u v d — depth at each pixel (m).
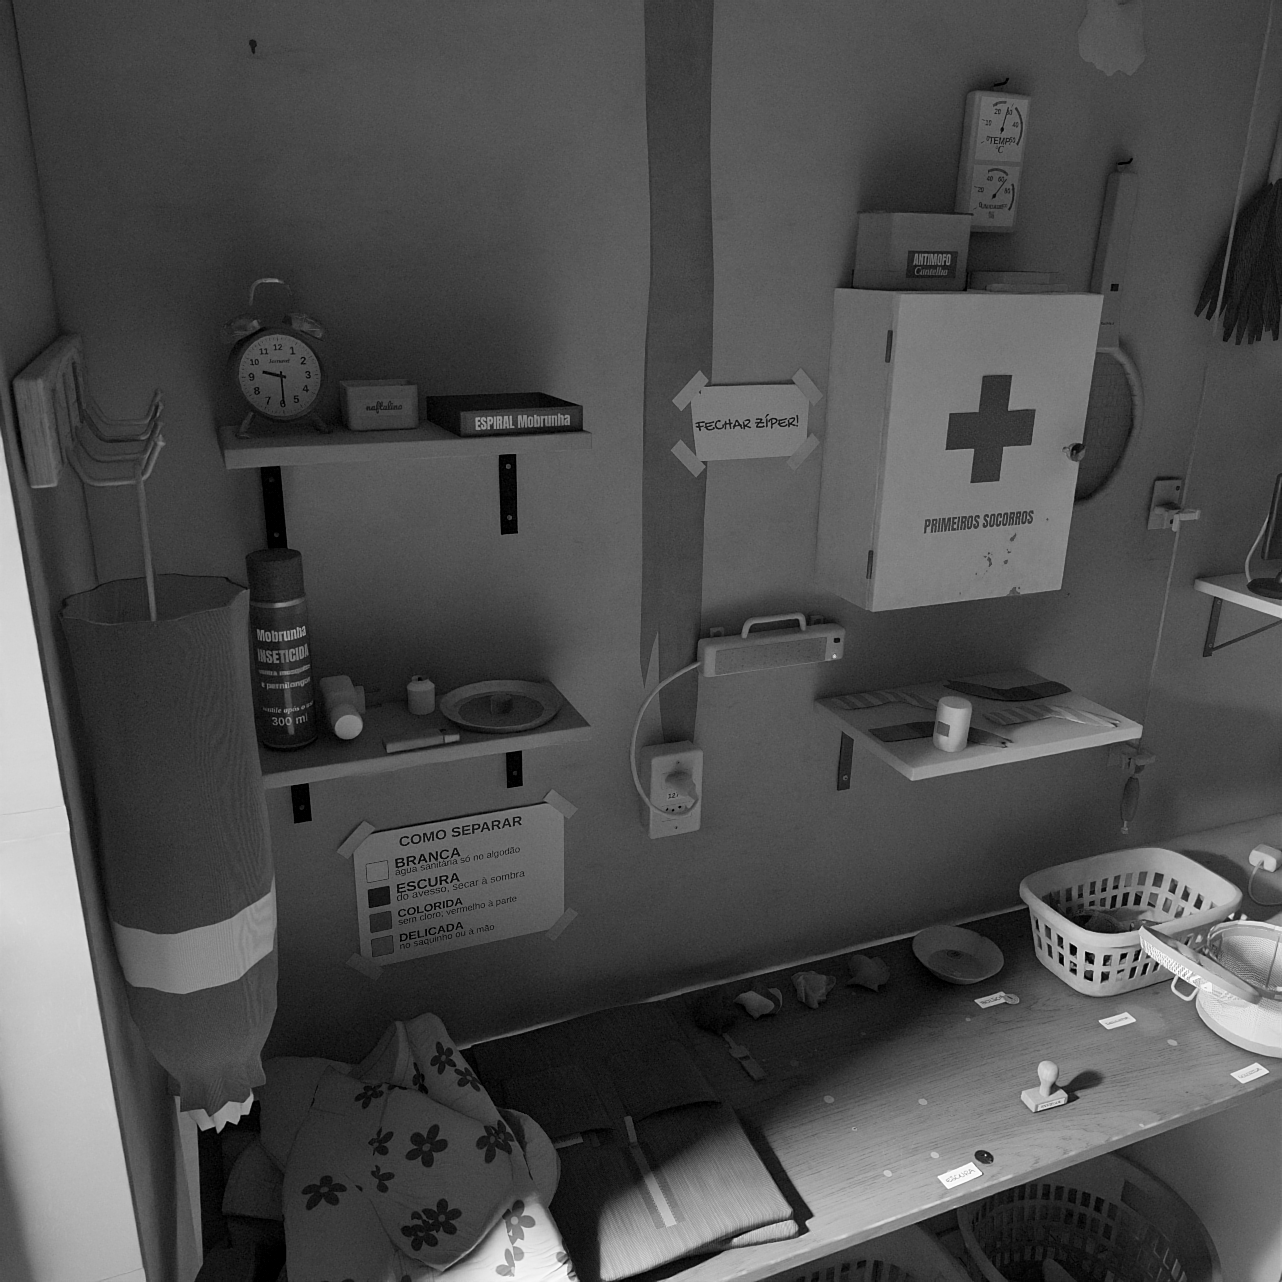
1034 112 1.398
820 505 1.448
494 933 1.460
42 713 0.695
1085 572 1.674
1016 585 1.441
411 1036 1.267
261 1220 1.172
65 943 0.746
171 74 1.033
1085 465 1.609
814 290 1.356
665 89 1.208
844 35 1.270
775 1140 1.340
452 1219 1.106
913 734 1.428
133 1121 0.909
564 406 1.186
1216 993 1.458
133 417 1.109
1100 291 1.491
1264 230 1.577
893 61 1.303
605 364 1.282
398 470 1.228
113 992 0.873
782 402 1.381
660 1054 1.418
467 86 1.135
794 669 1.519
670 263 1.271
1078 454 1.381
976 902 1.804
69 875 0.733
